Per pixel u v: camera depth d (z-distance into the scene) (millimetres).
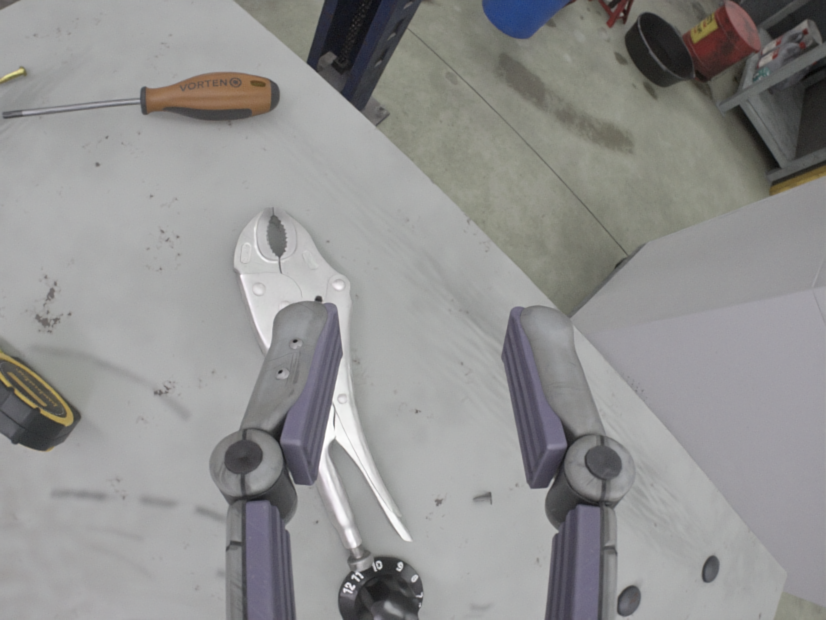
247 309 275
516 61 1670
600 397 377
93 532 228
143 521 241
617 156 1779
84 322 249
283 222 288
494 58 1631
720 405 900
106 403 246
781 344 706
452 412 326
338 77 1196
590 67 1836
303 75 330
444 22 1579
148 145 280
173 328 269
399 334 322
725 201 2057
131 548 234
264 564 56
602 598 52
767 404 789
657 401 1067
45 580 211
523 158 1583
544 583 328
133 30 286
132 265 265
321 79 335
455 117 1508
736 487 967
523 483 337
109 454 241
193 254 281
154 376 260
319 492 283
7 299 231
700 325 849
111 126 272
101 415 244
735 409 869
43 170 251
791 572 925
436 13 1574
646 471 385
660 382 1026
